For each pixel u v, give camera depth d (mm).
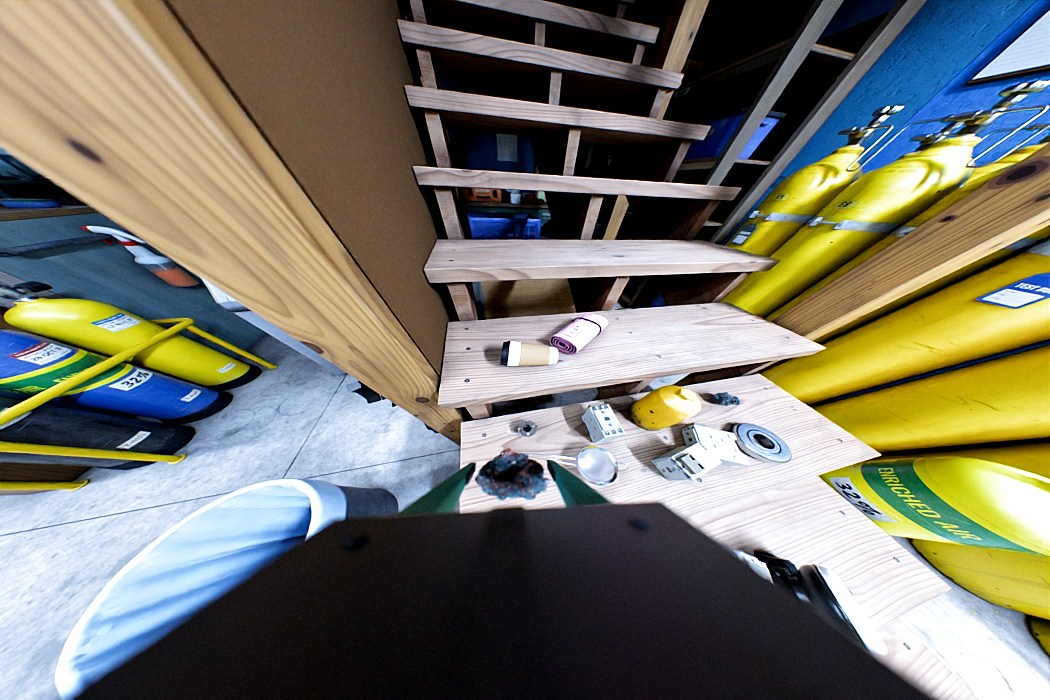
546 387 362
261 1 129
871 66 862
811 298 514
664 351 458
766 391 578
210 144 99
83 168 98
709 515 471
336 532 65
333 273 161
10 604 529
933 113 796
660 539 60
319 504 418
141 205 111
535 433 451
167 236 124
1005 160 621
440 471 812
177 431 840
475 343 450
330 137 175
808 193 788
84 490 717
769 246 944
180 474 766
